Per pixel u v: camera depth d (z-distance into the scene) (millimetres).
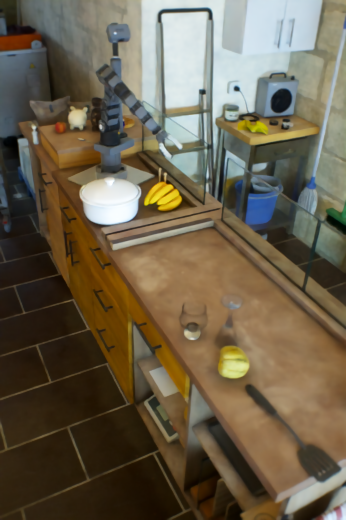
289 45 2979
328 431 1258
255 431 1254
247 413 1300
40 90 4956
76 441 2226
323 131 3130
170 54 2958
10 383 2498
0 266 3349
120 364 2291
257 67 3292
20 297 3076
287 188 3746
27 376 2540
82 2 3603
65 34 4186
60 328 2850
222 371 1360
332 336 1557
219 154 3467
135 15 2829
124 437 2252
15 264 3373
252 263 1887
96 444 2217
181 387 1603
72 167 2593
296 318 1625
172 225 2053
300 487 1154
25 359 2639
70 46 4136
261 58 3267
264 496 1487
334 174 3258
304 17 2966
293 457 1193
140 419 2337
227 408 1312
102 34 3391
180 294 1716
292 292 1703
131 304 1893
